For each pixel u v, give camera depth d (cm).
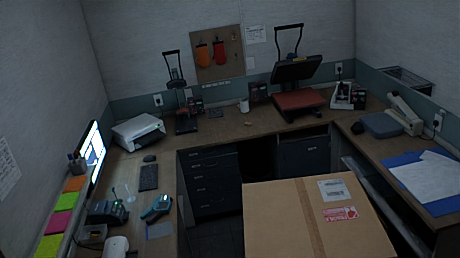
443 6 191.5
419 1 212.7
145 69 304.8
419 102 236.7
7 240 123.5
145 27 288.3
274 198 212.0
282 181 226.4
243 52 310.1
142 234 185.3
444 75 204.0
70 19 242.1
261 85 300.7
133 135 268.3
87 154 209.1
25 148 151.3
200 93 322.4
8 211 128.3
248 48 309.1
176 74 277.2
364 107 278.3
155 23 288.0
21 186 141.7
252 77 322.2
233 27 297.1
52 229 146.5
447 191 176.4
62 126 198.8
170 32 293.2
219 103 327.8
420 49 223.2
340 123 266.3
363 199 198.0
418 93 235.8
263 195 216.3
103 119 286.8
